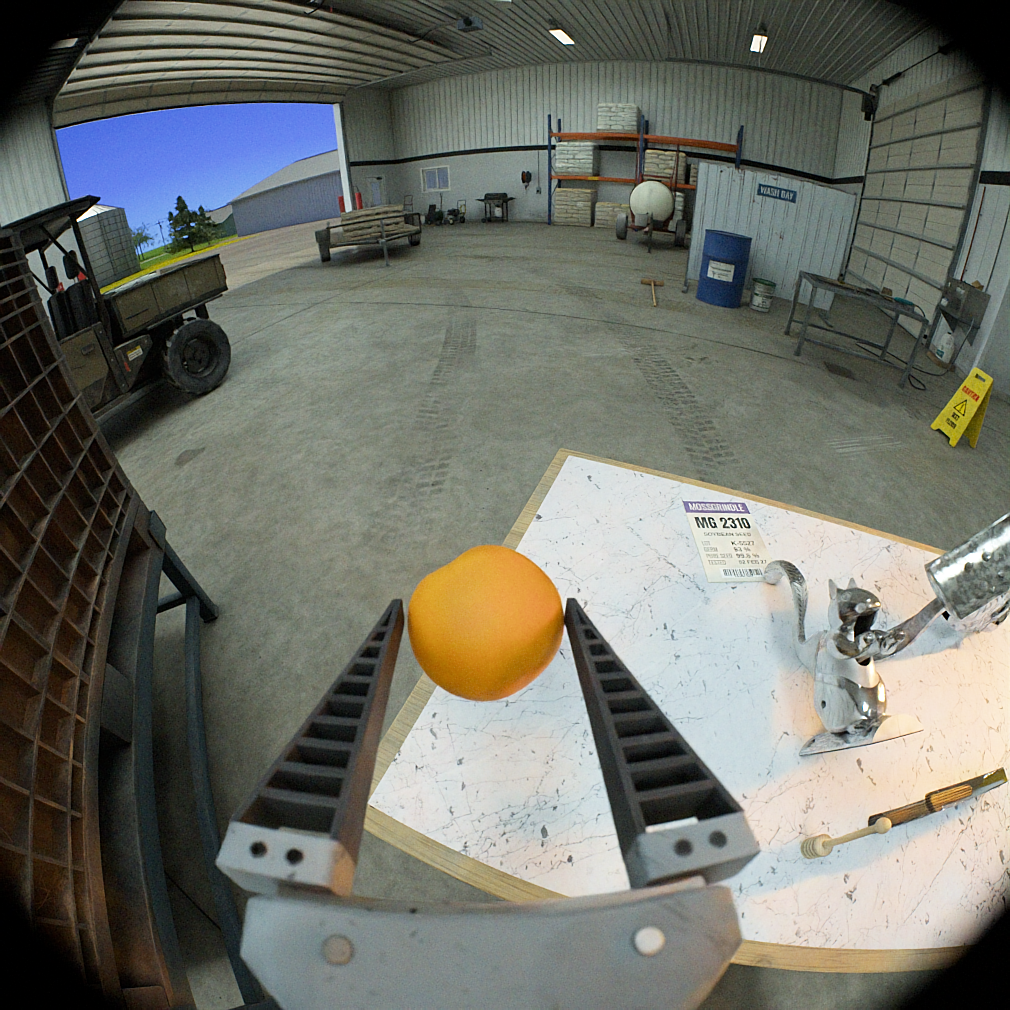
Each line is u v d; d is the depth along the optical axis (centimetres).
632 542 53.8
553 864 26.9
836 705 27.7
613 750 10.5
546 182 1198.3
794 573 41.1
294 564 162.1
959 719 29.0
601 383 276.0
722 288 431.9
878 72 428.0
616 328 365.2
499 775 33.0
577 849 27.7
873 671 27.5
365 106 1068.6
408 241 970.2
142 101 479.0
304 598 149.2
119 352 218.5
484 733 36.0
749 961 18.5
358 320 415.4
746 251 400.4
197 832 81.8
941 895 16.5
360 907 6.5
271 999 46.1
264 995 46.2
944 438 231.6
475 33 674.5
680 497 60.1
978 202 262.3
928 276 403.0
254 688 120.1
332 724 11.1
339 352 343.0
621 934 5.3
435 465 210.1
